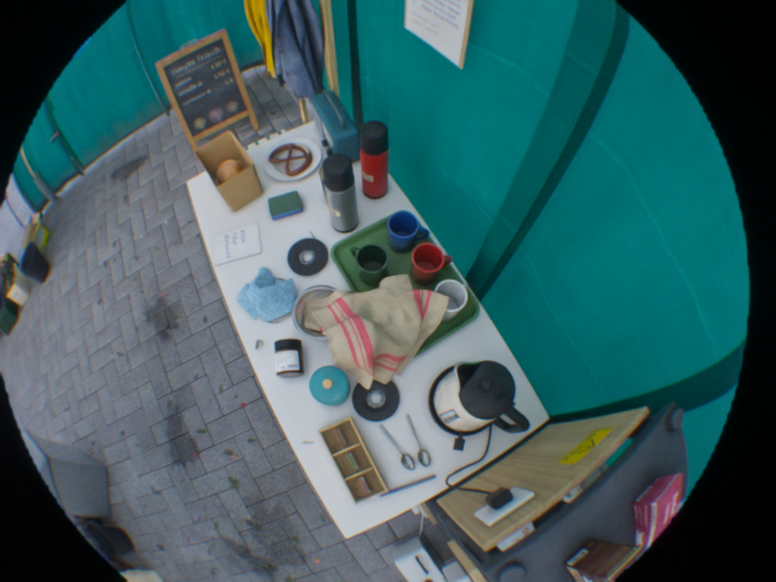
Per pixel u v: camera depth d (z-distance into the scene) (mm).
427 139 1138
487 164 935
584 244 725
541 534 344
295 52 1067
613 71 373
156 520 1364
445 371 898
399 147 1436
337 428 866
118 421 1562
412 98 1139
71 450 1319
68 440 1477
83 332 1747
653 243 510
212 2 1695
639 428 452
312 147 1172
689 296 454
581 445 527
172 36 1794
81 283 1868
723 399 355
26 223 1958
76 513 915
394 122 1331
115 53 1527
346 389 822
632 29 275
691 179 355
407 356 910
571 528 339
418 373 919
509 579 303
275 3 879
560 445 613
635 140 468
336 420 879
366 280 968
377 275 933
